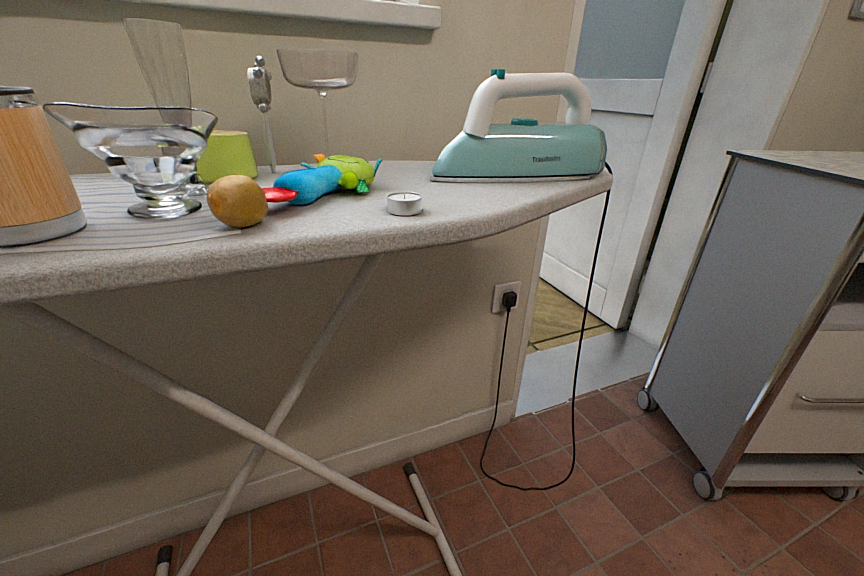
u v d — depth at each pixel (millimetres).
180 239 348
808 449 981
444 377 1132
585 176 617
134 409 808
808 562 969
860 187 718
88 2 530
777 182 883
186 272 333
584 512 1068
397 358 1030
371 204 464
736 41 1268
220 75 620
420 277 945
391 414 1114
